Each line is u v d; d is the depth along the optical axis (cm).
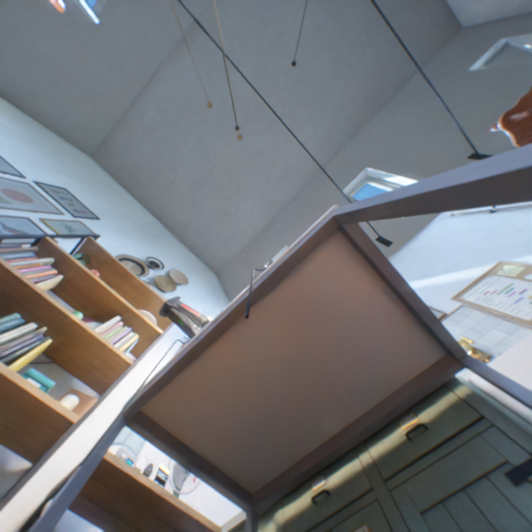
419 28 326.8
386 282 61.9
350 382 71.2
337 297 64.3
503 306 115.7
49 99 299.3
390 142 310.0
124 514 72.7
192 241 401.2
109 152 366.2
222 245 402.9
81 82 304.9
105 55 300.1
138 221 317.9
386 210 33.6
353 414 74.2
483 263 145.0
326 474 77.3
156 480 78.4
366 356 68.9
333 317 65.8
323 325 66.4
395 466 64.5
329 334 67.1
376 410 71.6
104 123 348.4
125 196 356.1
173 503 71.7
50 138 298.8
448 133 263.2
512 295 116.4
